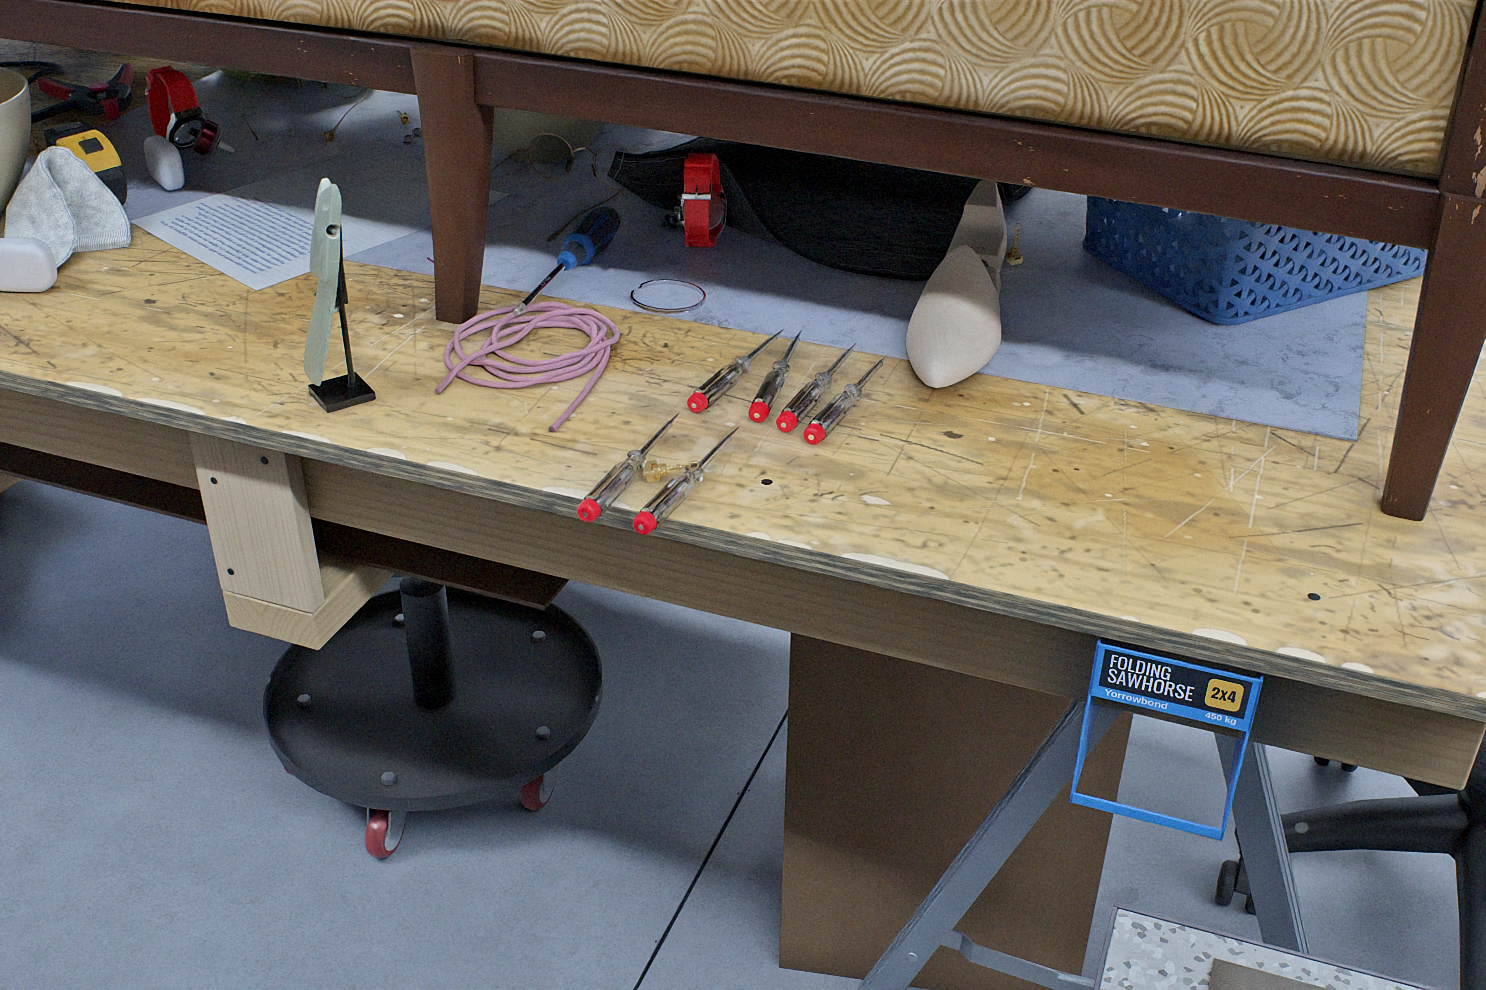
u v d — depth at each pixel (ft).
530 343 3.947
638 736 6.220
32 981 5.121
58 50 6.152
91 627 6.787
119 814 5.803
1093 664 3.059
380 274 4.302
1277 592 3.053
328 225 3.432
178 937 5.298
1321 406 3.693
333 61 3.882
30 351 3.893
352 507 3.813
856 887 4.949
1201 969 1.573
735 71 3.484
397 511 3.763
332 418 3.610
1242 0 2.996
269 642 6.713
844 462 3.462
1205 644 2.943
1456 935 5.349
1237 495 3.359
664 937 5.359
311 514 3.881
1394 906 5.465
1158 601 3.025
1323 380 3.807
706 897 5.492
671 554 3.513
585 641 6.254
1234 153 3.167
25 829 5.725
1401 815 5.255
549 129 4.867
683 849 5.692
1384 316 4.139
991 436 3.567
